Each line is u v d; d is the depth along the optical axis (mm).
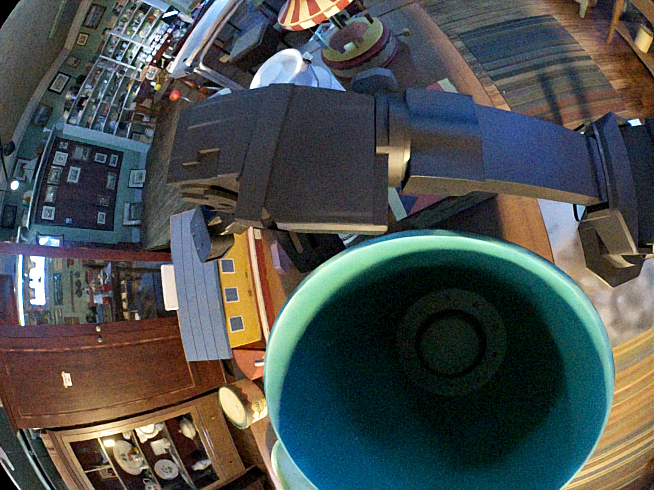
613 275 297
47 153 1705
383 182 93
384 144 90
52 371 542
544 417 160
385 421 297
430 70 381
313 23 295
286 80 296
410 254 224
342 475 199
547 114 812
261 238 552
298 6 278
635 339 524
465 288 336
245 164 94
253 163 93
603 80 593
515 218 311
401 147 90
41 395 394
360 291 285
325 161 92
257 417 480
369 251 182
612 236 95
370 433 271
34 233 1539
